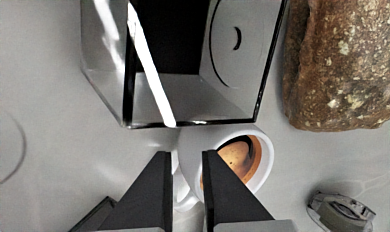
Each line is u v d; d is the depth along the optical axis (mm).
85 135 251
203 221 366
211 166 126
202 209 356
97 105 244
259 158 290
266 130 345
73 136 247
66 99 231
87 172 267
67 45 215
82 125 246
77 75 227
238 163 285
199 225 366
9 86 210
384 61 257
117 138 265
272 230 99
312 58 271
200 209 354
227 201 111
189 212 348
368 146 462
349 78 266
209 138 248
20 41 202
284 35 297
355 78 265
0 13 190
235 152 277
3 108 215
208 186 118
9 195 244
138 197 110
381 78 266
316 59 269
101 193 283
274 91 324
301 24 274
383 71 261
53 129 237
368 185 519
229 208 109
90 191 277
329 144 413
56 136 240
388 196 576
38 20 201
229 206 110
